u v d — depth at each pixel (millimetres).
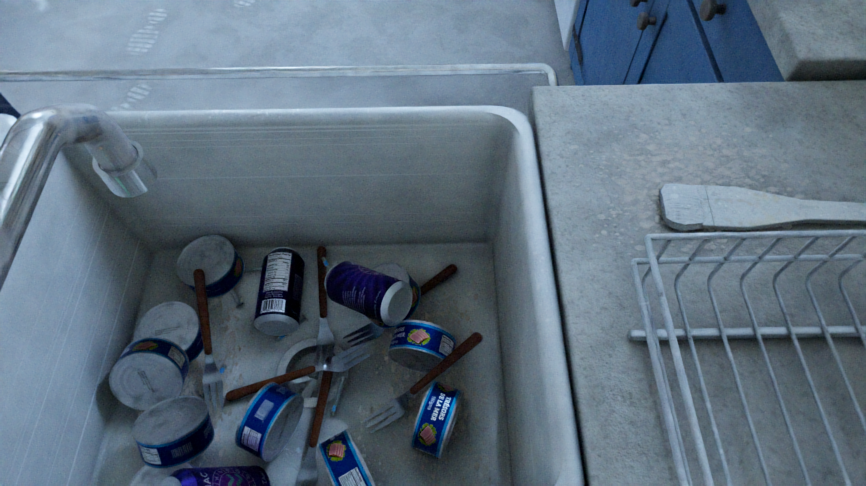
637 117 651
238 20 2090
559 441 467
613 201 591
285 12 2112
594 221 578
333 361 779
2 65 1968
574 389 494
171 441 664
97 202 734
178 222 824
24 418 598
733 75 883
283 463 725
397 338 735
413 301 789
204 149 691
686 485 401
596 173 610
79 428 689
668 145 630
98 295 733
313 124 658
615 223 577
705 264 552
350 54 1995
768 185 601
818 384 491
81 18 2096
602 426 473
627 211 584
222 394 757
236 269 836
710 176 606
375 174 739
